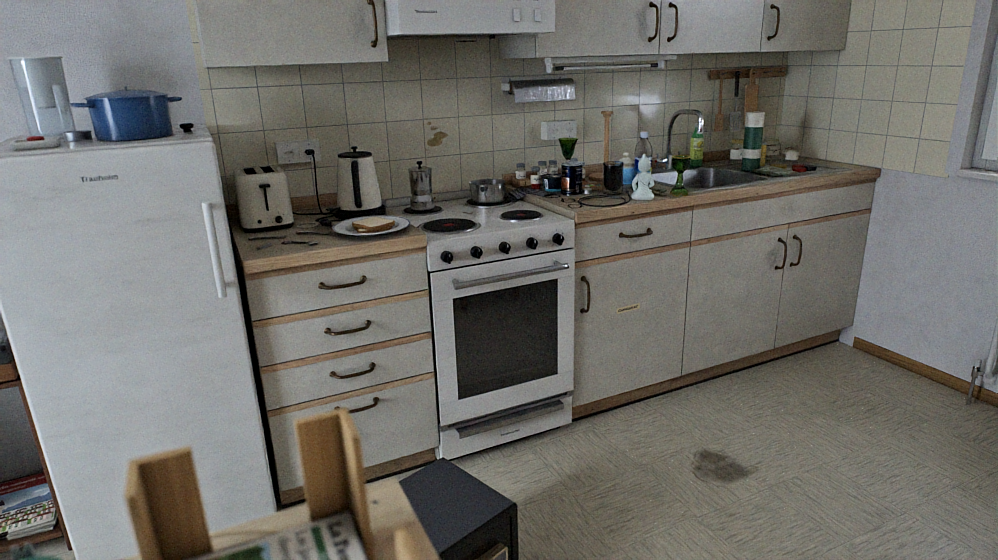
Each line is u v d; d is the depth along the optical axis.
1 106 1.939
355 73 2.370
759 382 2.897
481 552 1.648
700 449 2.420
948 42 2.583
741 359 2.988
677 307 2.623
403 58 2.432
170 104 2.136
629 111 2.948
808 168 2.924
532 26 2.136
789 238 2.807
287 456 2.045
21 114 1.966
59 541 2.029
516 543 1.743
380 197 2.294
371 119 2.442
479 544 1.635
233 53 1.885
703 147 3.201
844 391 2.799
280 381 1.967
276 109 2.285
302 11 1.935
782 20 2.773
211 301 1.774
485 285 2.170
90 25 1.981
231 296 1.794
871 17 2.853
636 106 2.957
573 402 2.516
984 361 2.659
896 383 2.852
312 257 1.885
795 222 2.796
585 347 2.465
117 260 1.643
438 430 2.288
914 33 2.697
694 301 2.656
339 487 0.928
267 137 2.297
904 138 2.810
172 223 1.676
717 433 2.519
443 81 2.525
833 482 2.212
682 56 2.994
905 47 2.741
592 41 2.395
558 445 2.471
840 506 2.095
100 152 1.564
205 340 1.796
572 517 2.083
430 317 2.161
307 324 1.955
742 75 3.155
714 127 3.139
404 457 2.318
